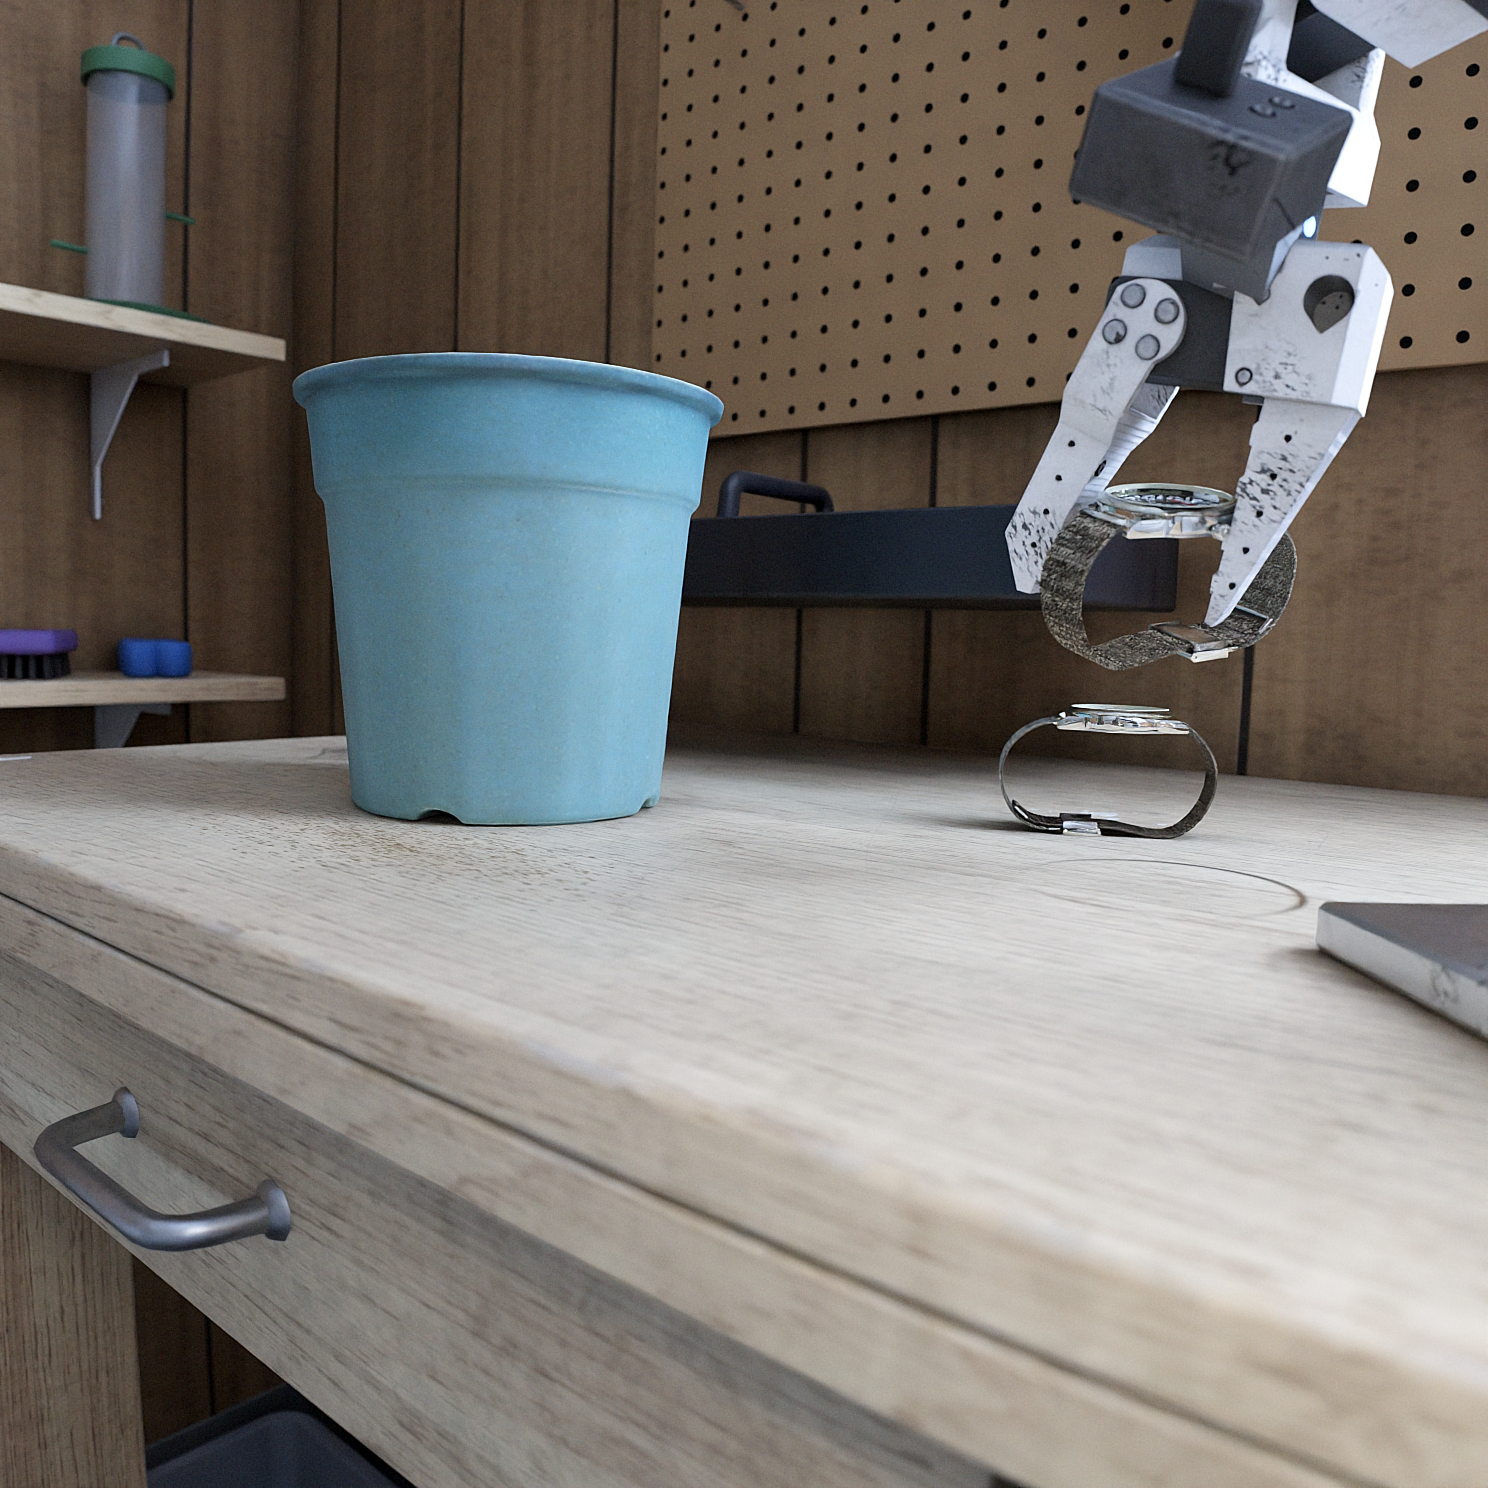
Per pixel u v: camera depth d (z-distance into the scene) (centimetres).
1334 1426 12.1
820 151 78.4
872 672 80.7
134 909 30.2
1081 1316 14.0
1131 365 31.1
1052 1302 14.2
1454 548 58.0
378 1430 29.9
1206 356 30.8
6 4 100.6
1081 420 32.6
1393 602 60.0
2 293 86.2
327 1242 30.8
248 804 45.7
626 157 92.6
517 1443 26.1
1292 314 29.2
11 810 42.5
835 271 78.2
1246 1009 23.1
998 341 71.0
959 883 34.6
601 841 39.9
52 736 110.0
